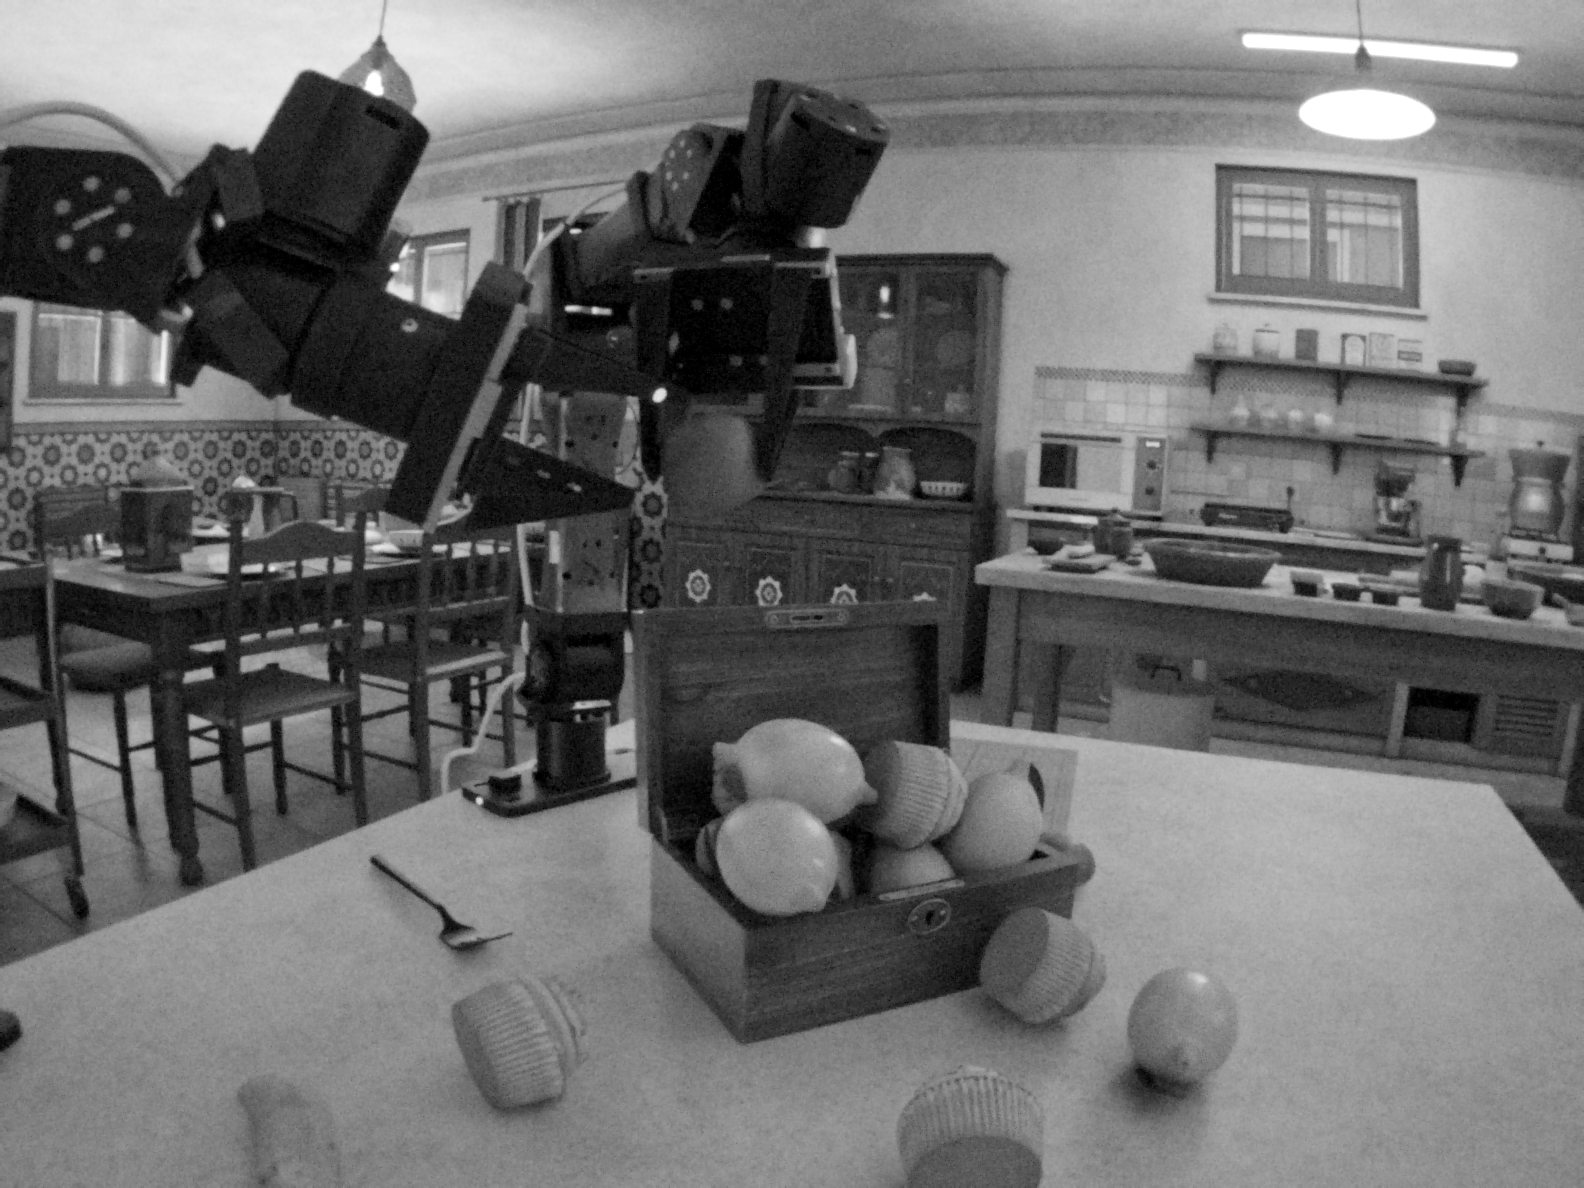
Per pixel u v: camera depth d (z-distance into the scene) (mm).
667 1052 500
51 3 3193
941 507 4676
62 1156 342
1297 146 4208
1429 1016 512
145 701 3842
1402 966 578
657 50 4448
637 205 679
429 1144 404
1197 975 475
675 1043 509
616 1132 429
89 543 4548
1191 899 701
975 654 4965
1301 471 4417
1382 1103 433
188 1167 356
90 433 5699
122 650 2817
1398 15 3091
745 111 5312
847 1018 539
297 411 7038
